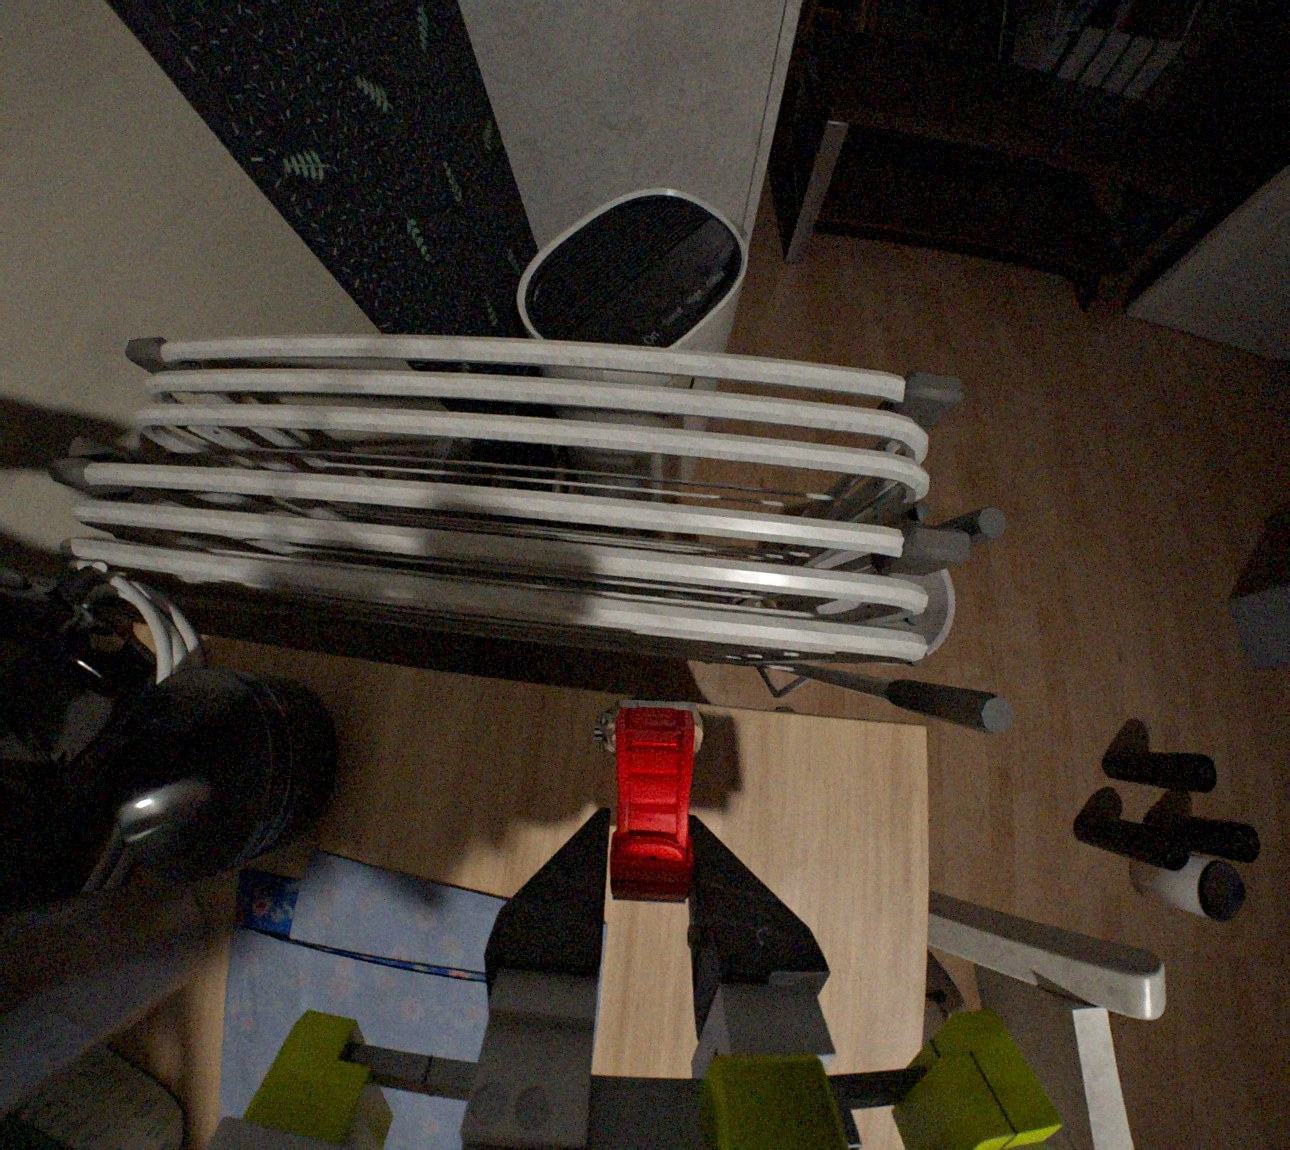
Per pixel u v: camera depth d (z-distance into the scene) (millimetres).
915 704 200
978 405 1150
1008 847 822
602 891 102
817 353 1201
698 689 929
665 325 525
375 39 285
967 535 170
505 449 620
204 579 280
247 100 207
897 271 1310
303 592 277
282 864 175
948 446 1108
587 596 174
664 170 562
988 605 978
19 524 208
